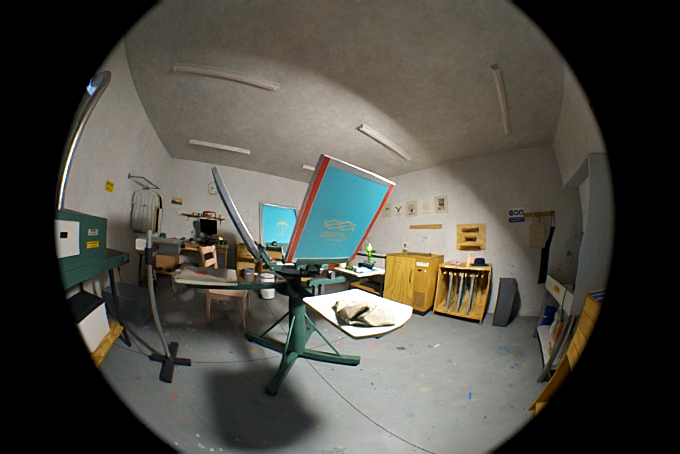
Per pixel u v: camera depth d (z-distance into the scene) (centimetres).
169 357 54.0
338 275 498.7
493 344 92.4
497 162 183.6
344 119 192.3
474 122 141.4
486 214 202.6
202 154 266.5
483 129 146.2
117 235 88.2
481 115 124.6
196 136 199.8
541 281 98.2
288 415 52.3
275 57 95.6
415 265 236.2
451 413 37.1
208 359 82.4
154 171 185.8
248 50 81.1
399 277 256.2
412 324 188.2
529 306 108.4
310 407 62.8
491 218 194.6
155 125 133.0
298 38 78.1
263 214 180.7
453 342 125.5
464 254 228.6
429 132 191.2
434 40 62.1
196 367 66.2
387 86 128.6
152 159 166.9
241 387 66.9
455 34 47.5
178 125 157.2
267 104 160.2
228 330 139.1
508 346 75.3
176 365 55.1
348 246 107.0
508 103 84.8
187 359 65.9
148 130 124.0
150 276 62.3
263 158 311.8
